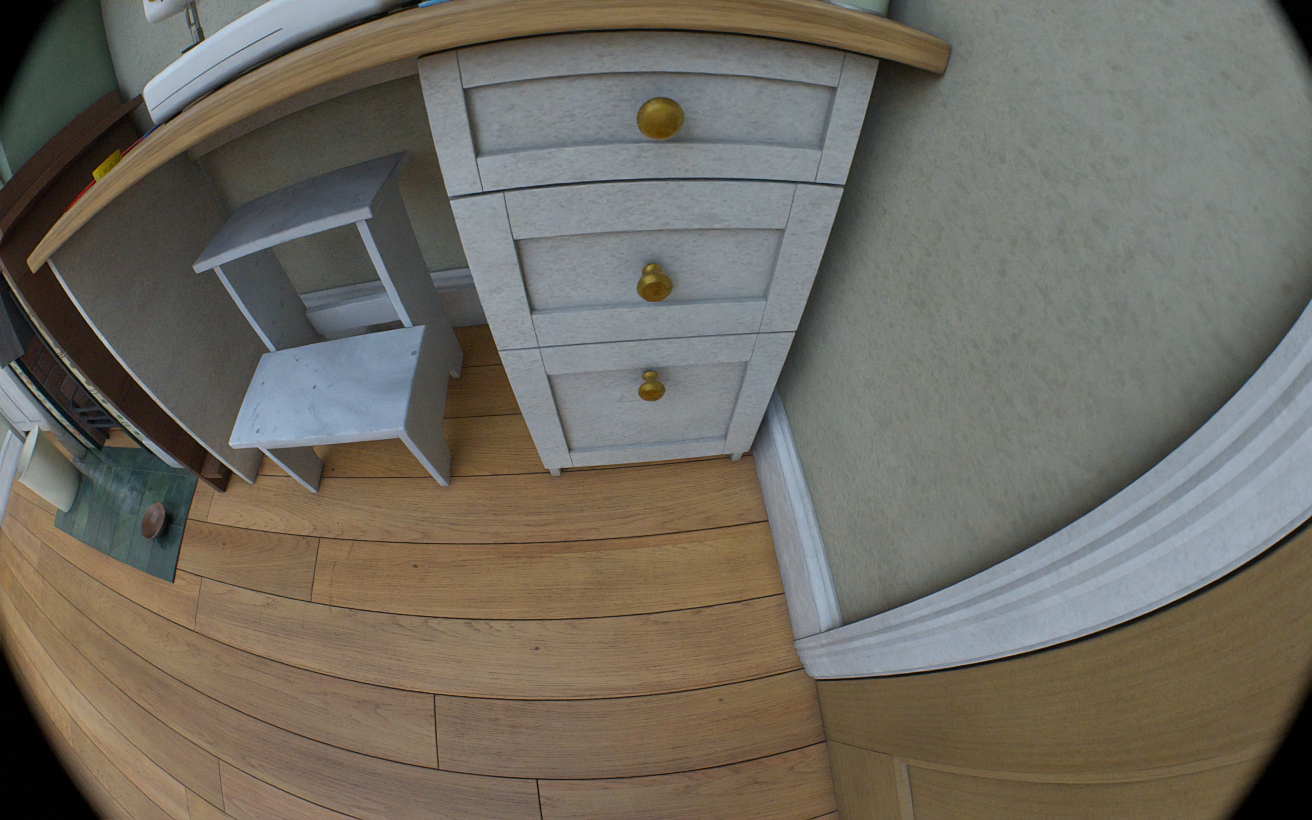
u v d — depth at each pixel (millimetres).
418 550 683
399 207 626
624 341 505
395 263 616
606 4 209
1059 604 175
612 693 567
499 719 521
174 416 480
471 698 536
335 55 188
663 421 664
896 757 329
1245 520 60
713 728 535
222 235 468
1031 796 144
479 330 1017
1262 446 55
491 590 655
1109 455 161
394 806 383
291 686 471
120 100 259
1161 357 124
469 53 237
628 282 444
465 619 619
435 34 201
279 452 615
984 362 272
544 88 277
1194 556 87
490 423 859
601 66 265
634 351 518
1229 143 55
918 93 288
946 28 227
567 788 460
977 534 276
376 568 649
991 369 265
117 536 496
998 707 211
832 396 536
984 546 266
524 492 773
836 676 502
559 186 342
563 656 599
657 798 459
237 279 516
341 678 510
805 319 601
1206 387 96
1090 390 176
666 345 517
